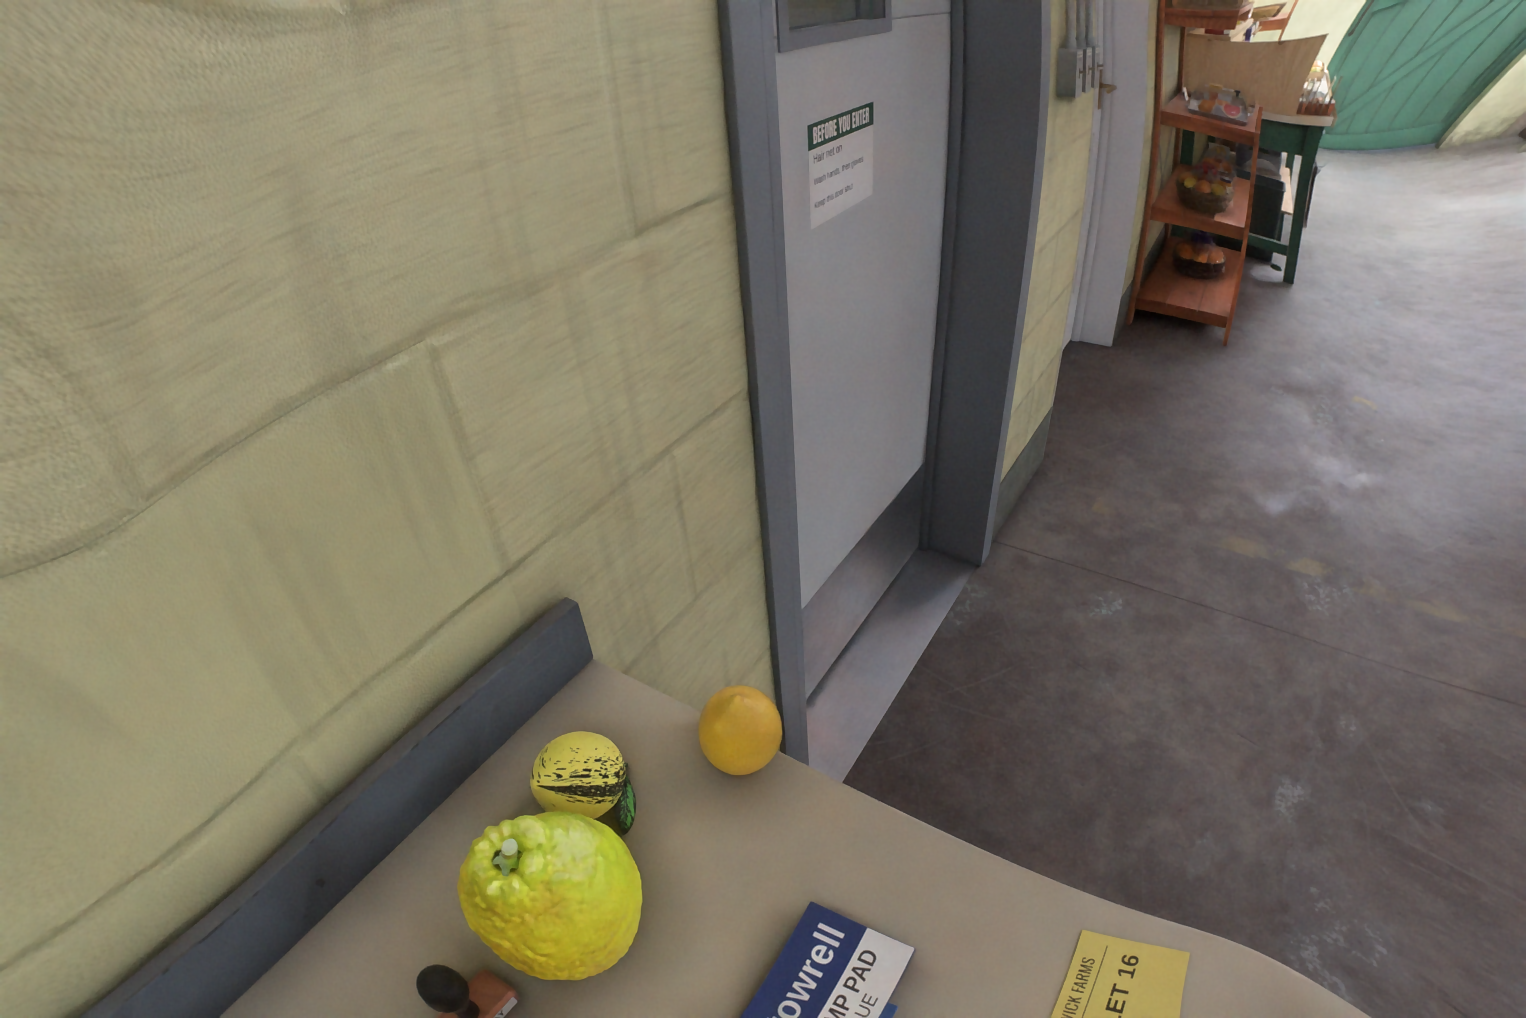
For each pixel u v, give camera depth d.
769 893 0.504
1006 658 1.807
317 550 0.455
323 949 0.462
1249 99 3.088
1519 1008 1.157
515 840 0.417
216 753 0.415
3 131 0.283
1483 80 6.011
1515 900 1.257
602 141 0.554
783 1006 0.429
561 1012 0.439
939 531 2.075
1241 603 1.888
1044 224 1.662
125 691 0.356
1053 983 0.434
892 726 1.673
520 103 0.483
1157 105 2.653
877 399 1.571
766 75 0.672
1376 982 1.145
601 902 0.417
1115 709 1.667
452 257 0.479
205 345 0.358
